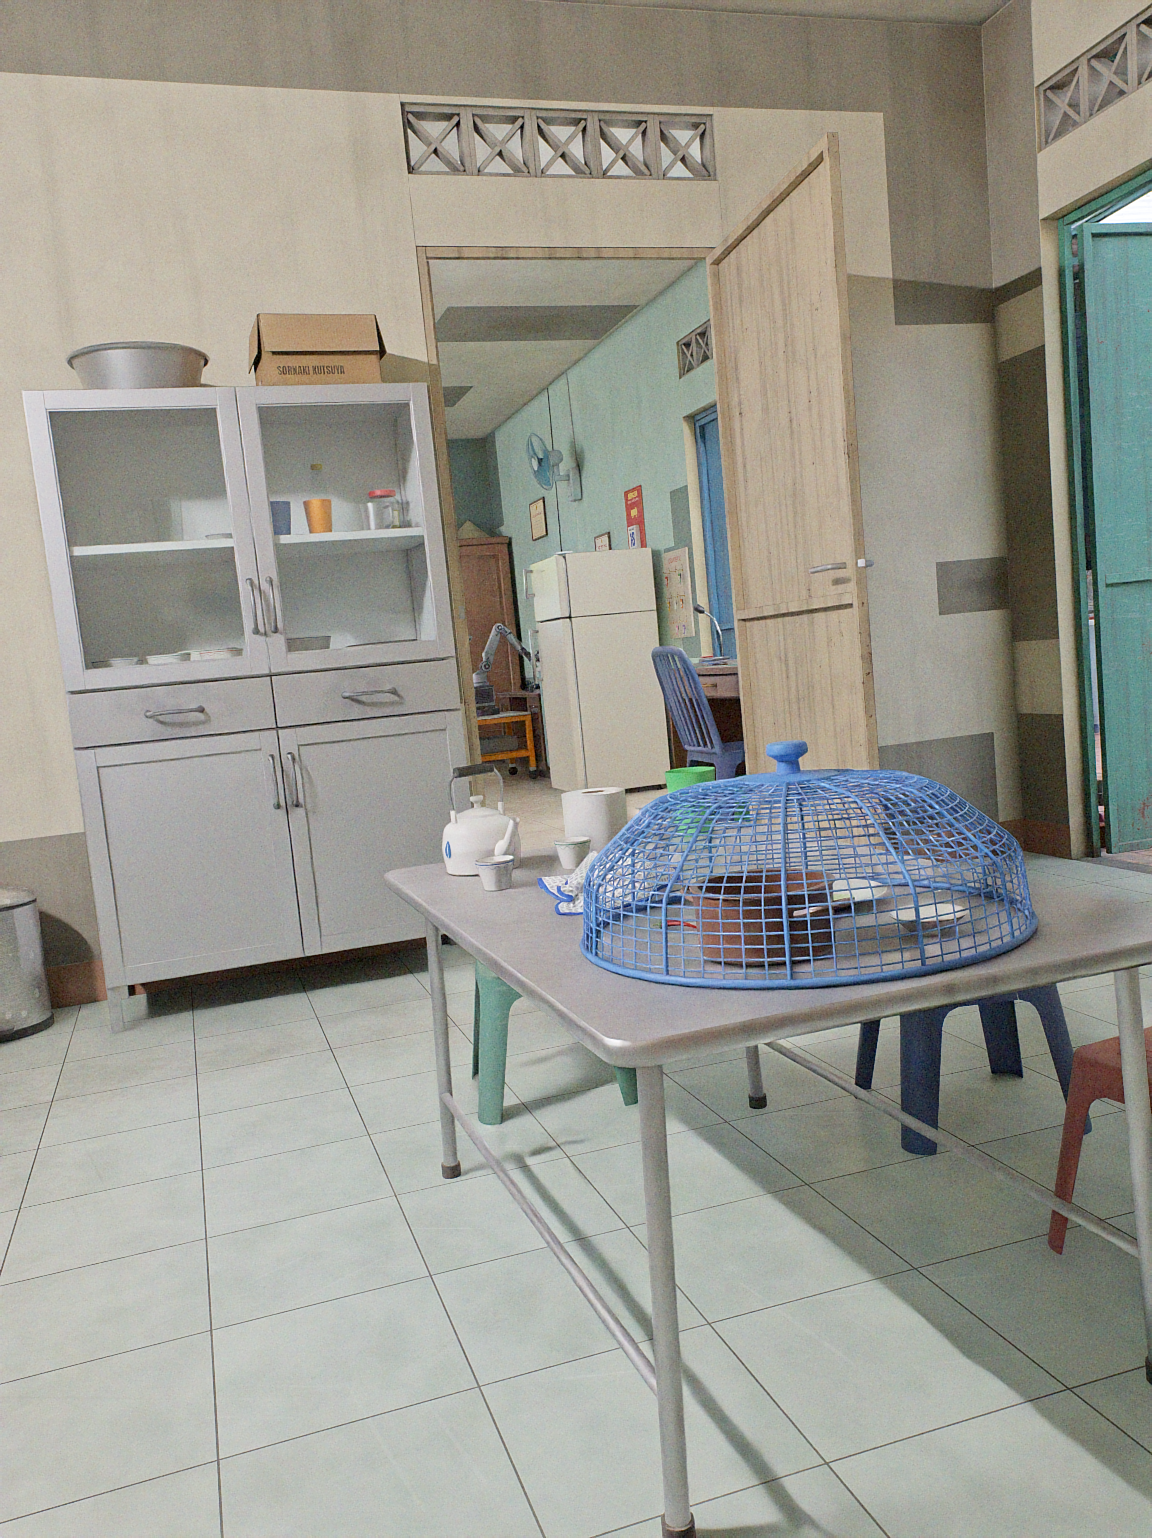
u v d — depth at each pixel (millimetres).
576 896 1685
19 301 3447
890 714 4359
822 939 1306
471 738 3916
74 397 3120
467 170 3804
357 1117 2470
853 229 4188
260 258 3627
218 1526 1318
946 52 4245
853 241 4191
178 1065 2933
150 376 3240
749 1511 1260
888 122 4199
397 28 3701
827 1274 1700
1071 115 3966
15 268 3439
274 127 3616
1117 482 4225
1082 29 3854
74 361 3274
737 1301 1652
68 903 3589
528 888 1863
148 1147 2423
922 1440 1344
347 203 3690
